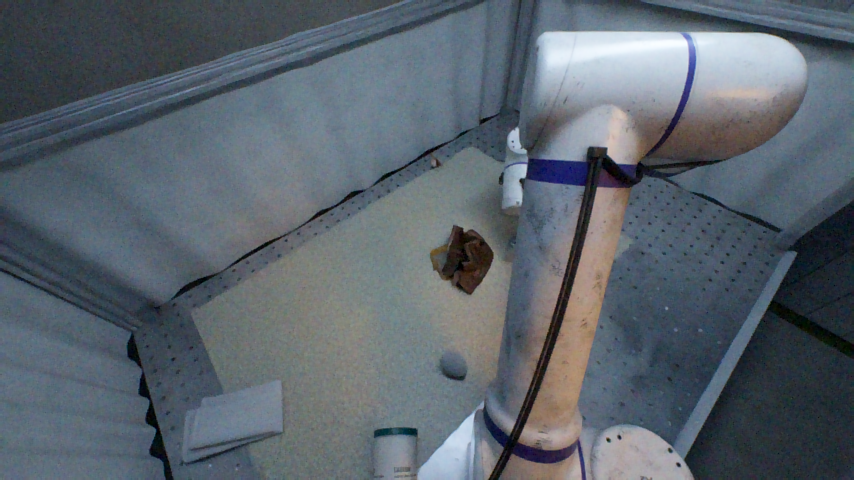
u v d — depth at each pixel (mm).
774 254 1070
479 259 1058
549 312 408
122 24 688
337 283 1071
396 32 1053
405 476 660
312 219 1363
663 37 321
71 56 668
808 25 814
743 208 1180
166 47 754
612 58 317
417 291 1039
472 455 560
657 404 805
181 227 952
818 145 952
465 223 1216
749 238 1116
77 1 632
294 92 942
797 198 1057
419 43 1147
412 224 1225
